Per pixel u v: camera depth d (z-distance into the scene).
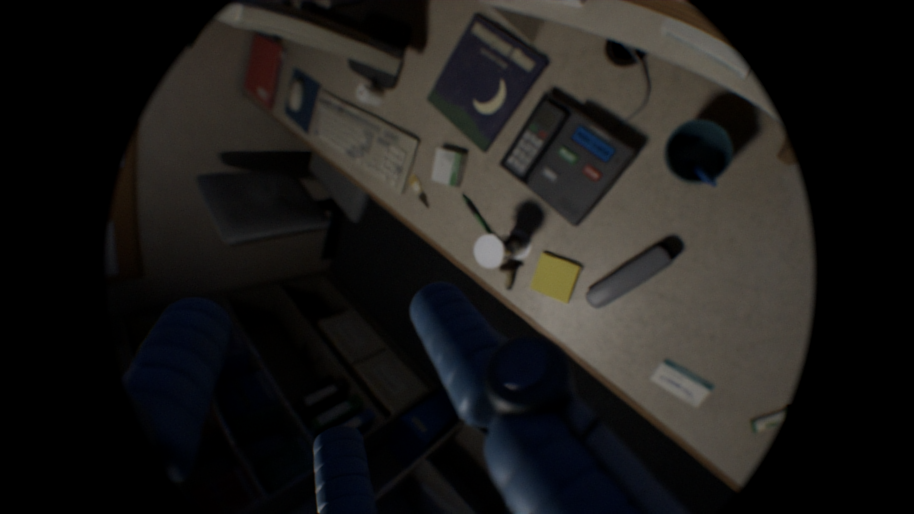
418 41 0.666
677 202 0.446
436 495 1.411
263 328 2.114
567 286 0.564
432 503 1.433
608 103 0.474
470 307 0.075
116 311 1.318
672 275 0.469
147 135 1.058
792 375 0.376
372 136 0.785
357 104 0.822
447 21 0.612
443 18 0.616
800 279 0.358
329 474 0.081
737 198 0.396
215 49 1.071
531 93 0.545
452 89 0.627
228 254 1.703
